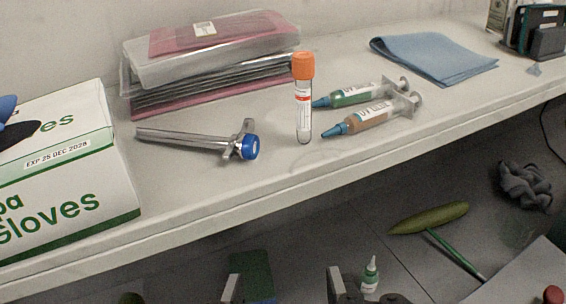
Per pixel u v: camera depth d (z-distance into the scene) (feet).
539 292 1.348
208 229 0.841
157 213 0.834
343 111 1.143
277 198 0.883
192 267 2.000
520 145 2.708
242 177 0.920
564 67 1.421
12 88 1.227
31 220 0.679
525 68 1.394
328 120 1.106
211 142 0.973
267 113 1.155
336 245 2.075
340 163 0.911
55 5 1.147
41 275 0.701
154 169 0.964
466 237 2.036
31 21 1.133
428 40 1.529
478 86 1.256
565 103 3.243
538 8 1.390
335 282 0.602
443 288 1.785
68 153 0.671
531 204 2.075
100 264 0.758
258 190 0.840
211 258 2.047
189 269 1.990
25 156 0.674
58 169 0.659
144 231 0.762
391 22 1.856
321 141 1.023
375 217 2.223
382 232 2.126
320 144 1.012
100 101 0.843
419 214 2.078
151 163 0.986
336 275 0.630
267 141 1.036
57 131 0.743
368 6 1.740
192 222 0.812
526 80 1.300
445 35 1.697
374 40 1.518
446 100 1.178
